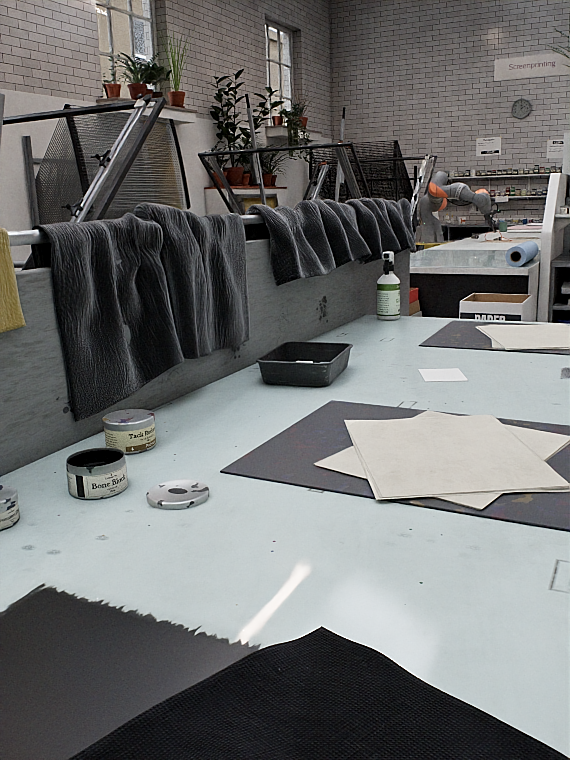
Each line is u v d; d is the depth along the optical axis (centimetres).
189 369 146.8
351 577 73.1
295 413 130.3
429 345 183.6
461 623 64.4
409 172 1278.7
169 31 864.5
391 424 119.1
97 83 760.9
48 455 112.3
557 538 79.6
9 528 86.8
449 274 392.7
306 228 188.4
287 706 54.4
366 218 222.5
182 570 75.6
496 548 78.0
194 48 914.2
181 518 88.2
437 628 63.8
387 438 112.3
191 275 134.5
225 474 102.1
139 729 51.5
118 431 110.6
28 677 58.7
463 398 136.2
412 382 149.2
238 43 1008.5
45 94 696.8
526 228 763.0
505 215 1222.0
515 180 1201.2
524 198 1201.6
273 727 52.1
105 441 113.5
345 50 1277.9
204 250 145.8
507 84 1170.8
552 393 137.5
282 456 107.4
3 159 658.3
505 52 1160.4
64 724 53.2
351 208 219.1
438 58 1209.8
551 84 1141.2
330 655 60.4
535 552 76.7
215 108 951.9
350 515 87.5
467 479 94.9
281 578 73.4
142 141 341.0
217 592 71.1
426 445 108.5
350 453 106.9
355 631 63.9
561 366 158.6
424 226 644.5
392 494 91.0
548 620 64.3
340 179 922.1
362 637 62.9
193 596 70.5
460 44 1188.6
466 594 69.1
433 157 938.5
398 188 1187.9
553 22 1118.2
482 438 110.7
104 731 52.4
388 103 1266.2
